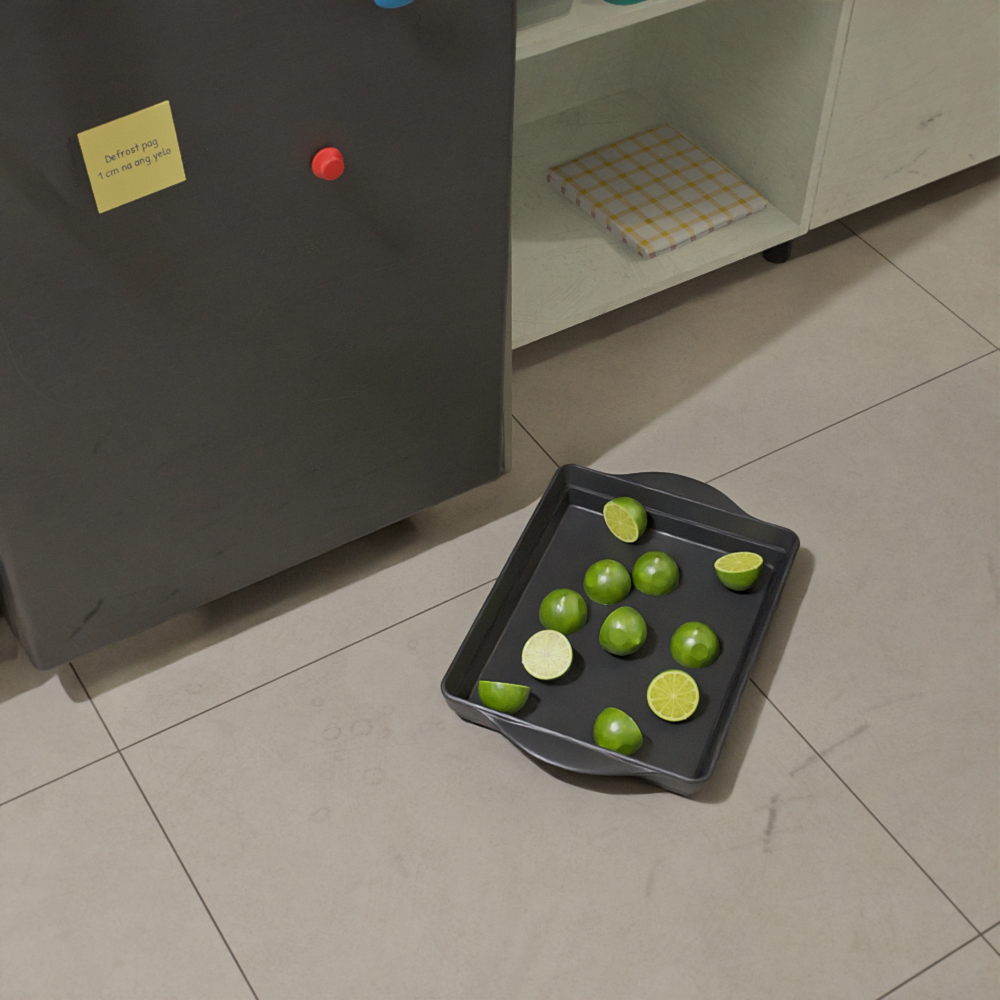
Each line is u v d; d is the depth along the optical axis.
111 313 1.366
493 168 1.497
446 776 1.627
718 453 1.950
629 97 2.319
